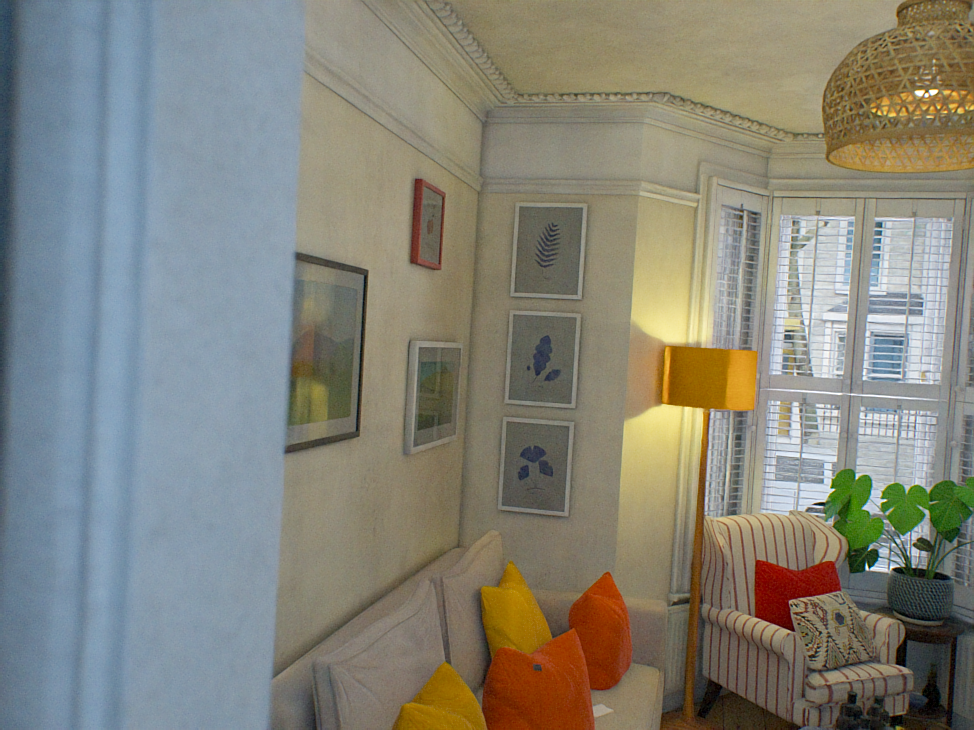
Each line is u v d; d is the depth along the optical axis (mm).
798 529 4236
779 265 4496
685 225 4179
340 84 2587
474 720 2416
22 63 483
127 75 477
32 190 484
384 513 3207
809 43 3086
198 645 566
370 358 2980
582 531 4065
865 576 4421
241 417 598
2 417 493
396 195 3117
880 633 3907
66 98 479
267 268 619
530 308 4105
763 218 4471
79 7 478
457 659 3112
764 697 3763
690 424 4269
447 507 3983
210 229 548
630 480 4059
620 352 4008
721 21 2925
